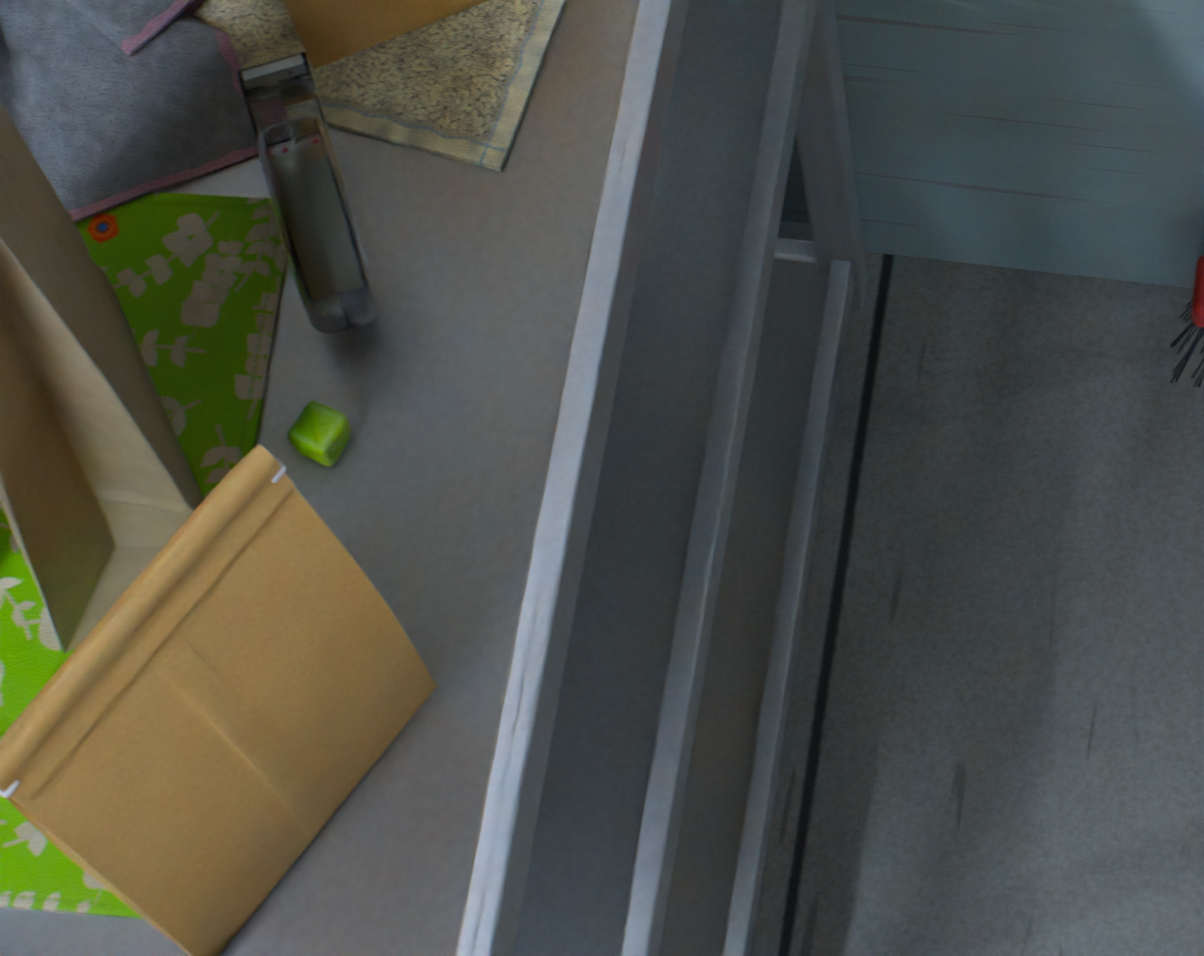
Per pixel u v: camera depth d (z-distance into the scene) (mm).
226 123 1109
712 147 1489
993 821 1873
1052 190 1912
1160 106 1788
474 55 1123
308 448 1044
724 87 1503
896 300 2019
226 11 1128
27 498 926
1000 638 1923
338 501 1052
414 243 1094
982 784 1883
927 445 1976
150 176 1098
